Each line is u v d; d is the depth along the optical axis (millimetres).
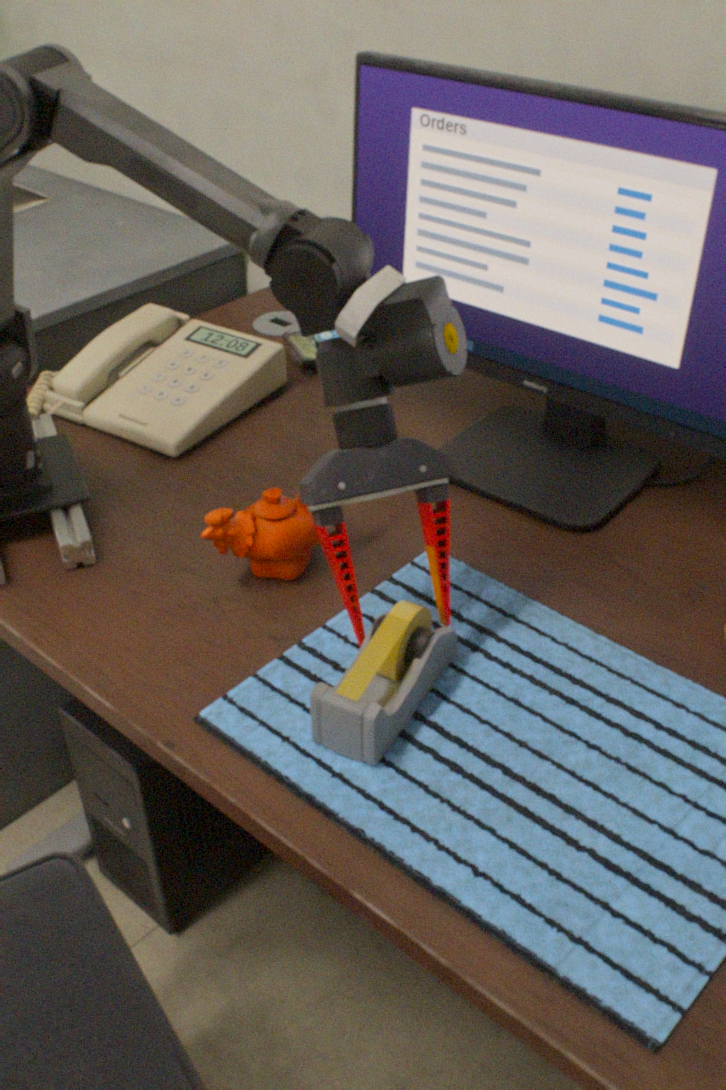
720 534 1081
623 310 1000
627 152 934
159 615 991
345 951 1539
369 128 1096
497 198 1036
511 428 1230
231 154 1538
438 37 1215
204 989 1493
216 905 1603
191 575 1038
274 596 1011
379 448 863
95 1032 959
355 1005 1471
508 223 1039
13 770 1686
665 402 1011
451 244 1091
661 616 981
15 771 1690
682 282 952
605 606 993
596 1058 649
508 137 1001
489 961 703
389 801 808
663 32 1039
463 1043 1425
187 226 1631
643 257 965
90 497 1149
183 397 1244
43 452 1144
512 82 977
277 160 1480
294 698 897
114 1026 965
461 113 1022
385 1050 1419
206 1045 1427
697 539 1075
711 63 1021
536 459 1176
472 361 1137
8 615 993
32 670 1633
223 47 1452
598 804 802
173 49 1520
